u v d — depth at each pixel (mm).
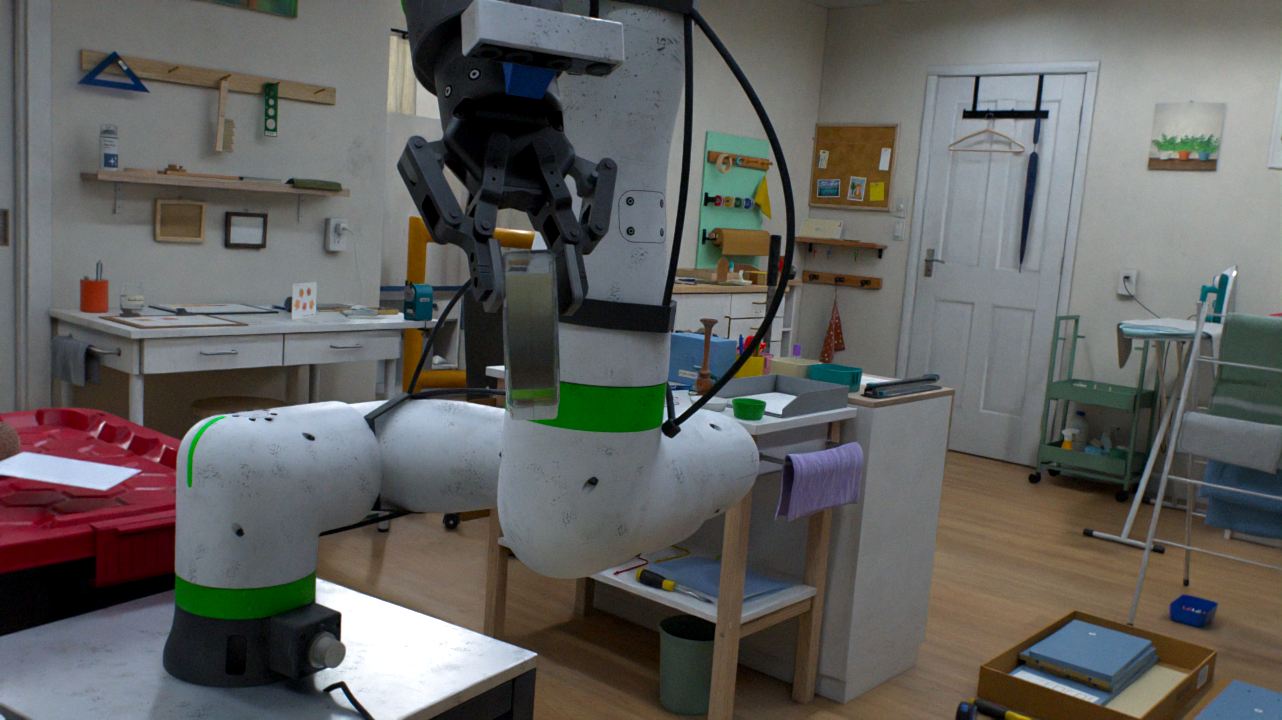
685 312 4888
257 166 3903
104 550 1269
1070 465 5663
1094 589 3834
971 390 6003
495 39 605
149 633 1184
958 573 3902
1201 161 5180
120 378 3648
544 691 2711
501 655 1194
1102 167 5490
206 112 3735
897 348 6272
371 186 4269
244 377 3983
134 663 1109
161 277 3702
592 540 836
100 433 1780
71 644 1142
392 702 1065
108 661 1109
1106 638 3155
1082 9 5509
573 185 812
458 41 670
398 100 6854
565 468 822
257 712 1025
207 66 3715
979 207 5922
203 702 1037
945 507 4832
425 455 1155
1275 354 3386
